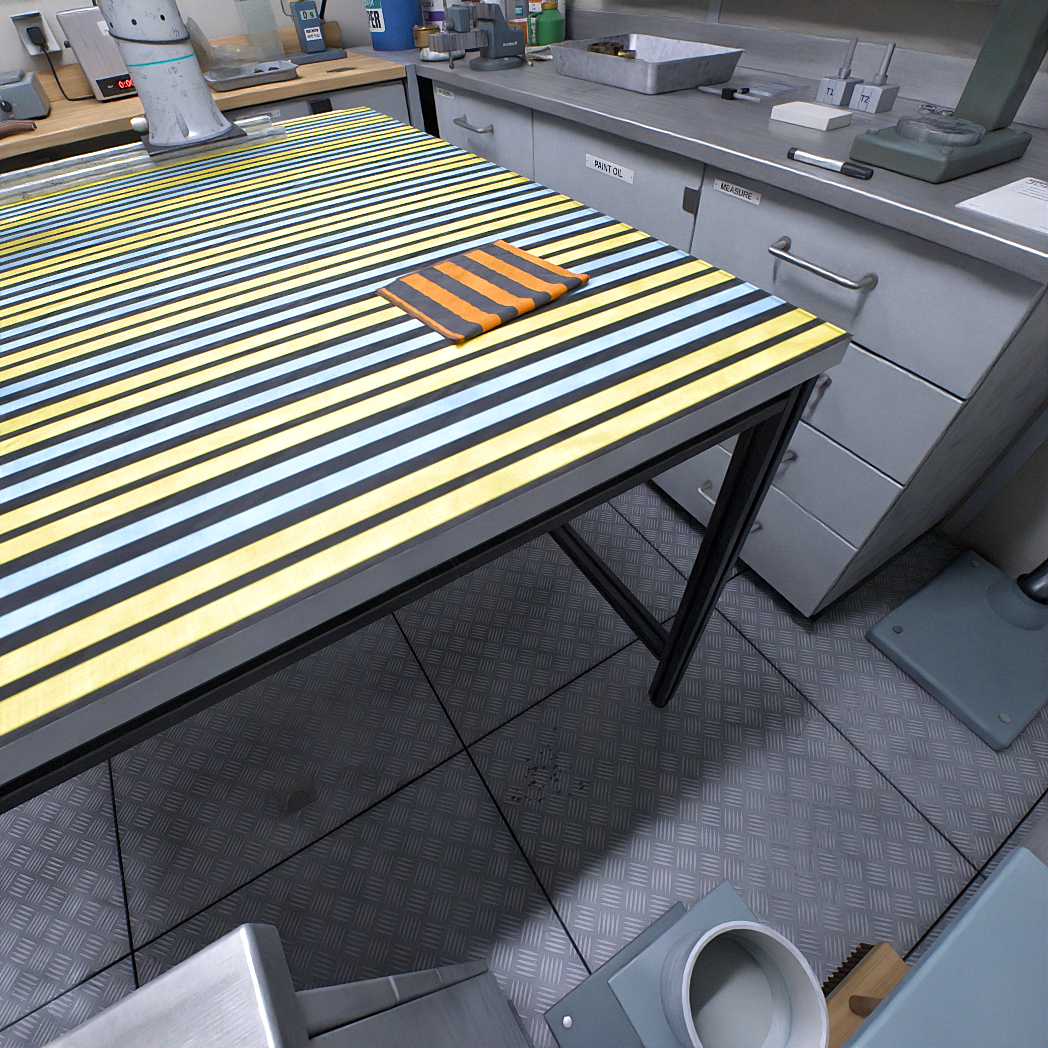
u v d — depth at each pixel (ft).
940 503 3.848
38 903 3.099
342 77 4.740
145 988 0.611
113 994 2.808
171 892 3.134
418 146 3.046
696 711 3.752
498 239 2.038
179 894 3.127
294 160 2.991
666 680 3.405
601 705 3.811
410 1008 1.123
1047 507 3.826
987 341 2.157
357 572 1.044
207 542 1.110
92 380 1.550
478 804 3.415
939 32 3.136
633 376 1.435
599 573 3.686
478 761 3.592
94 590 1.040
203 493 1.208
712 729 3.665
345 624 1.181
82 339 1.721
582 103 3.497
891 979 2.531
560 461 1.227
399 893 3.107
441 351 1.556
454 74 4.499
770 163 2.538
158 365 1.584
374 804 3.456
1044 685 3.592
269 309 1.783
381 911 3.050
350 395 1.432
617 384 1.414
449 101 4.913
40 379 1.572
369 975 2.854
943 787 3.342
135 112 4.205
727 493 2.097
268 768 3.606
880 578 4.408
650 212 3.446
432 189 2.519
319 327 1.684
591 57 3.816
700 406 1.340
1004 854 3.075
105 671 0.922
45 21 4.544
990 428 3.067
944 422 2.456
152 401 1.460
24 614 1.008
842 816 3.269
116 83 4.576
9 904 3.094
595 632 4.196
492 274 1.845
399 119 5.282
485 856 3.220
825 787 3.385
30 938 2.980
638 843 3.232
